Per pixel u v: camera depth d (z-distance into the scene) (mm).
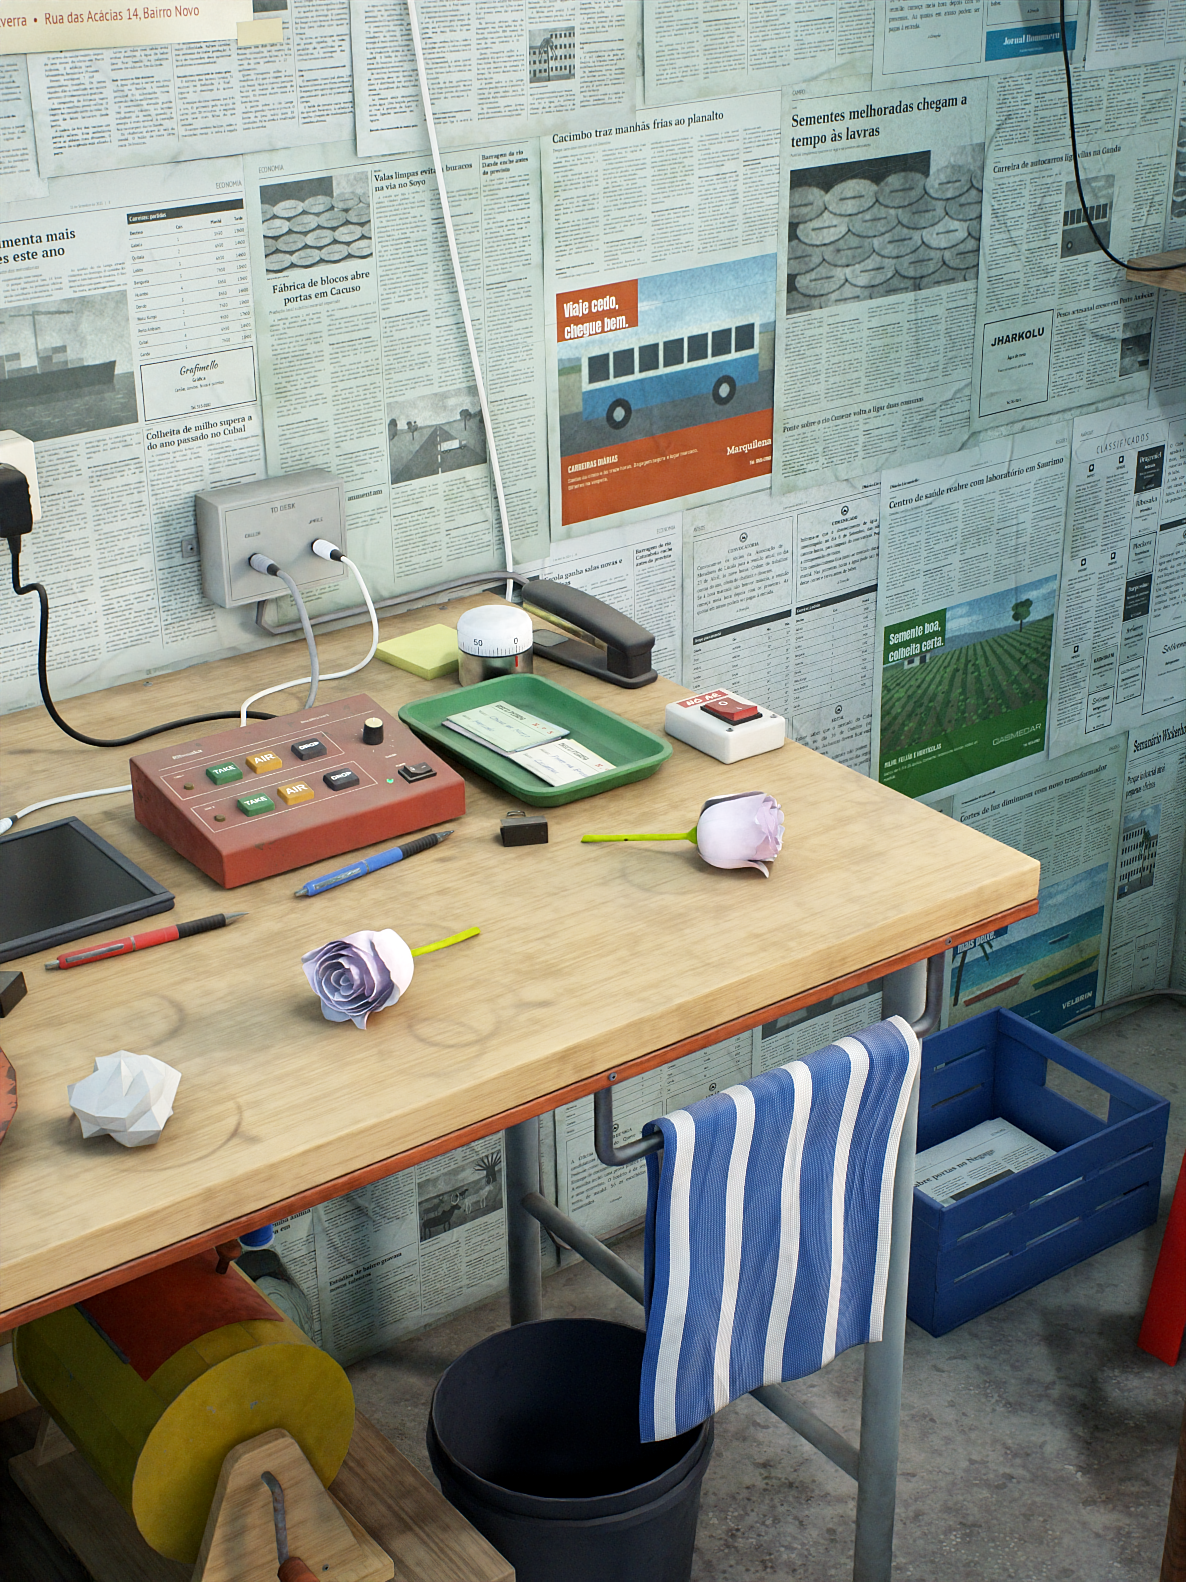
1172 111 2496
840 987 1571
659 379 2203
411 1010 1476
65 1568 1707
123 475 1904
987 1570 2136
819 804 1744
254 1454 1586
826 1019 2669
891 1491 1915
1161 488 2700
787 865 1654
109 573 1926
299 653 2027
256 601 1971
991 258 2408
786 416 2313
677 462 2249
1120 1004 2999
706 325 2214
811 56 2178
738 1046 2595
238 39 1831
